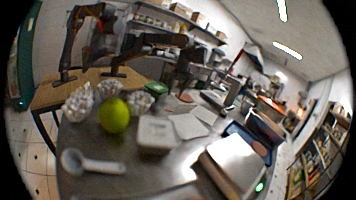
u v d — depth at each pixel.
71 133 0.210
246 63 5.084
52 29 0.619
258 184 0.203
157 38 0.475
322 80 1.415
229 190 0.193
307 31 0.767
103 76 0.663
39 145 0.430
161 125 0.310
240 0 1.620
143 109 0.375
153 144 0.239
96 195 0.122
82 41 1.197
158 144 0.243
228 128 0.507
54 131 0.739
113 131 0.266
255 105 4.033
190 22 1.962
